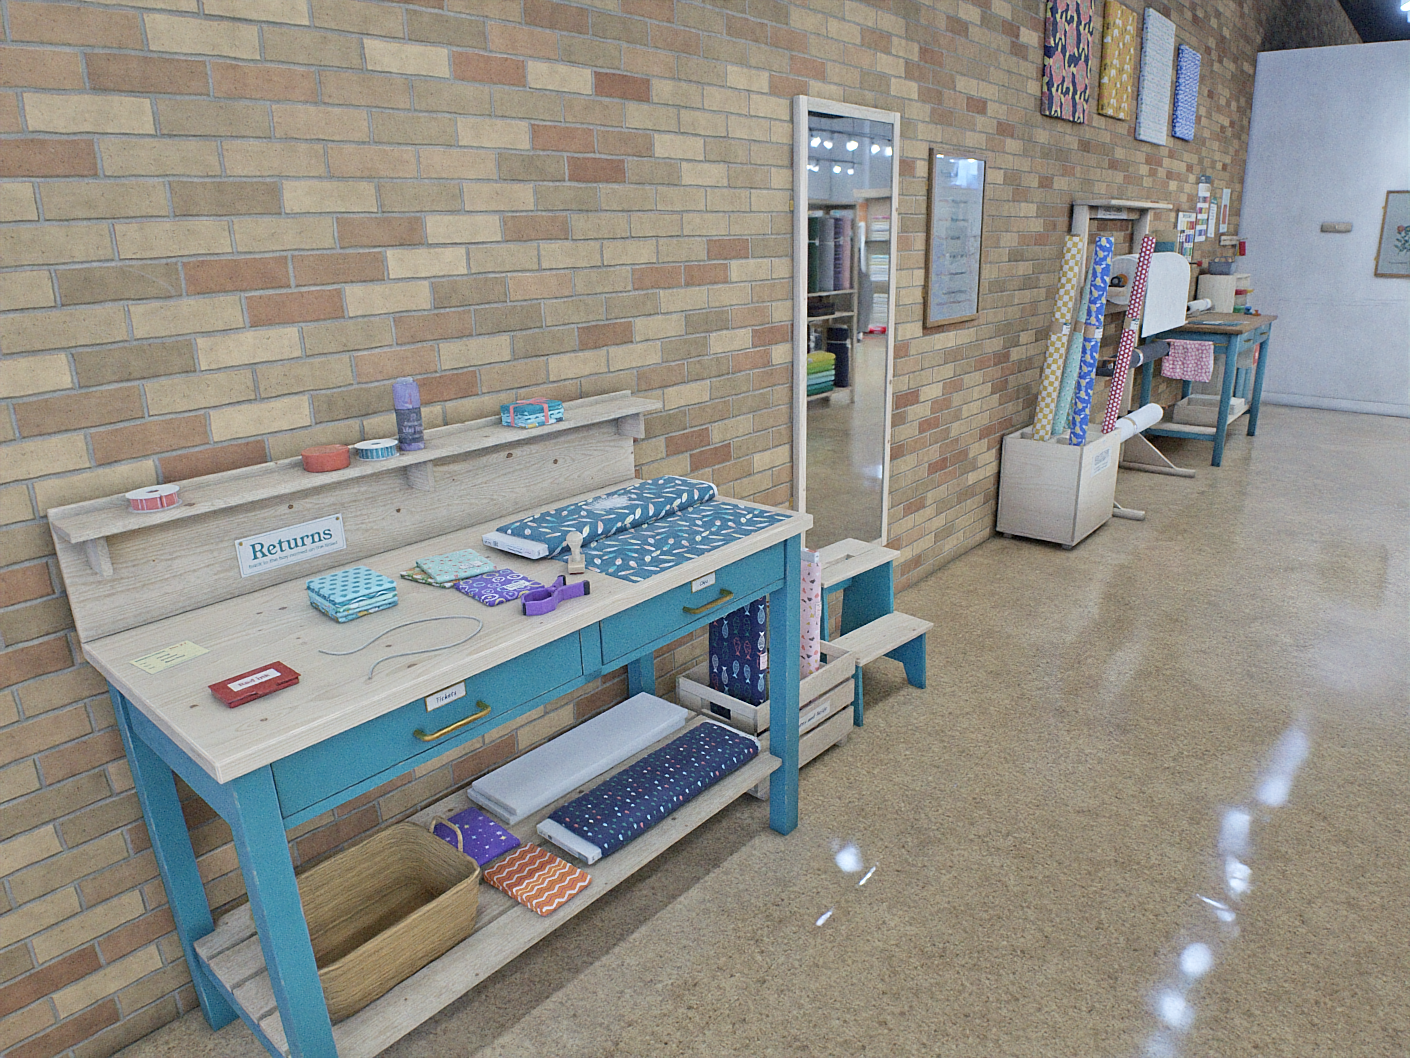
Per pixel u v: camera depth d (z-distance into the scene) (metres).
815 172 2.852
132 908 1.678
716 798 2.121
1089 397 4.105
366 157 1.763
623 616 1.718
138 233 1.482
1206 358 5.624
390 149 1.797
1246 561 4.143
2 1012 1.523
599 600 1.640
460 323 2.004
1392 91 6.726
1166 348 5.337
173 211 1.517
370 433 1.888
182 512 1.488
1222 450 5.788
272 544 1.732
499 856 1.933
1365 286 7.204
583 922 2.053
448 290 1.964
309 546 1.791
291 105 1.632
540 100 2.046
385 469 1.766
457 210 1.942
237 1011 1.596
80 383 1.460
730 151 2.565
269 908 1.253
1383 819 2.282
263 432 1.715
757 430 2.911
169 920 1.738
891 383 3.454
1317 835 2.238
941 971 1.879
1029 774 2.566
